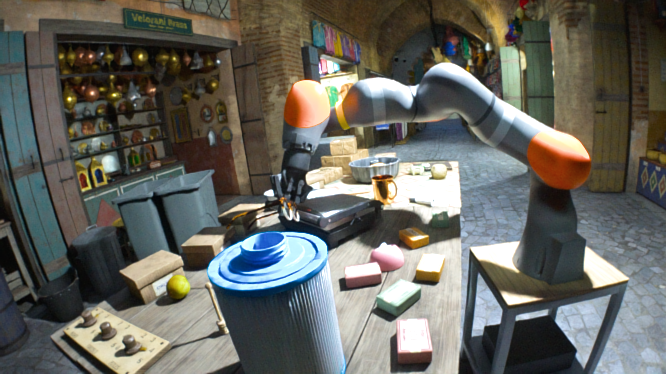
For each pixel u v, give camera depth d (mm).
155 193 1475
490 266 954
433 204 1067
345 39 6574
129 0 2456
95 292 2085
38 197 1749
